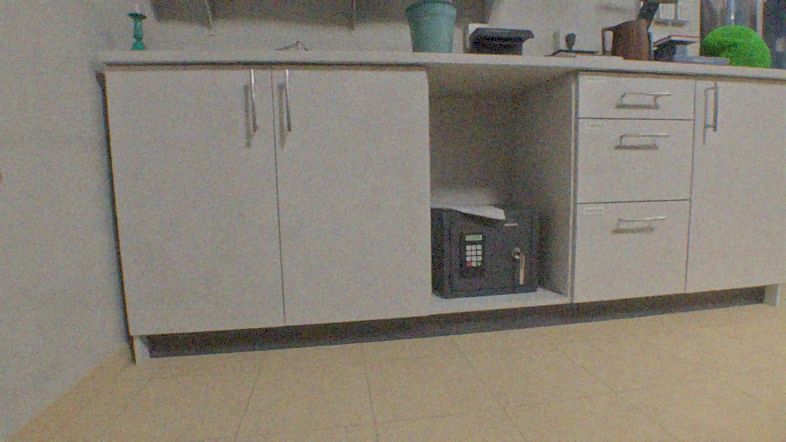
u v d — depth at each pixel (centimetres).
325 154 115.4
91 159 103.4
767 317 138.8
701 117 132.4
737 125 134.9
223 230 113.4
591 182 128.7
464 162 169.3
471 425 85.1
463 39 165.1
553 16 169.7
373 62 112.9
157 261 111.6
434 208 147.6
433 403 94.1
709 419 82.7
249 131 111.6
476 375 106.9
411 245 122.0
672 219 134.8
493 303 130.8
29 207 80.4
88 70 102.6
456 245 135.4
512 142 171.3
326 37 157.0
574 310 140.6
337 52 110.4
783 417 81.2
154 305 112.7
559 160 136.0
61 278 89.6
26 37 80.0
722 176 136.1
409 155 119.0
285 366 114.8
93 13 104.9
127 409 92.8
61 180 91.0
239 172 112.4
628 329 134.3
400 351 123.3
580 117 125.8
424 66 116.9
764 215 140.7
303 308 119.2
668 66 125.8
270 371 111.9
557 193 138.2
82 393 93.4
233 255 114.6
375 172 118.0
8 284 73.8
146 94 106.5
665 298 145.9
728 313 144.8
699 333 128.1
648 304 145.1
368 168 117.6
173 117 108.2
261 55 107.6
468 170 169.9
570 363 111.7
